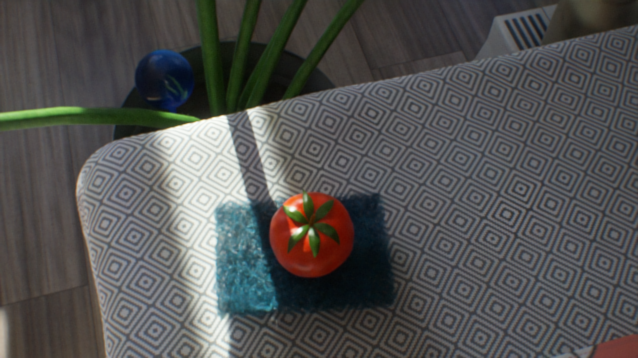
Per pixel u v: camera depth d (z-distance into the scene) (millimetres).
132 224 559
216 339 521
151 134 609
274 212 544
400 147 612
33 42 1440
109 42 1446
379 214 579
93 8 1490
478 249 566
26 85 1386
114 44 1443
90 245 566
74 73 1404
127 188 574
